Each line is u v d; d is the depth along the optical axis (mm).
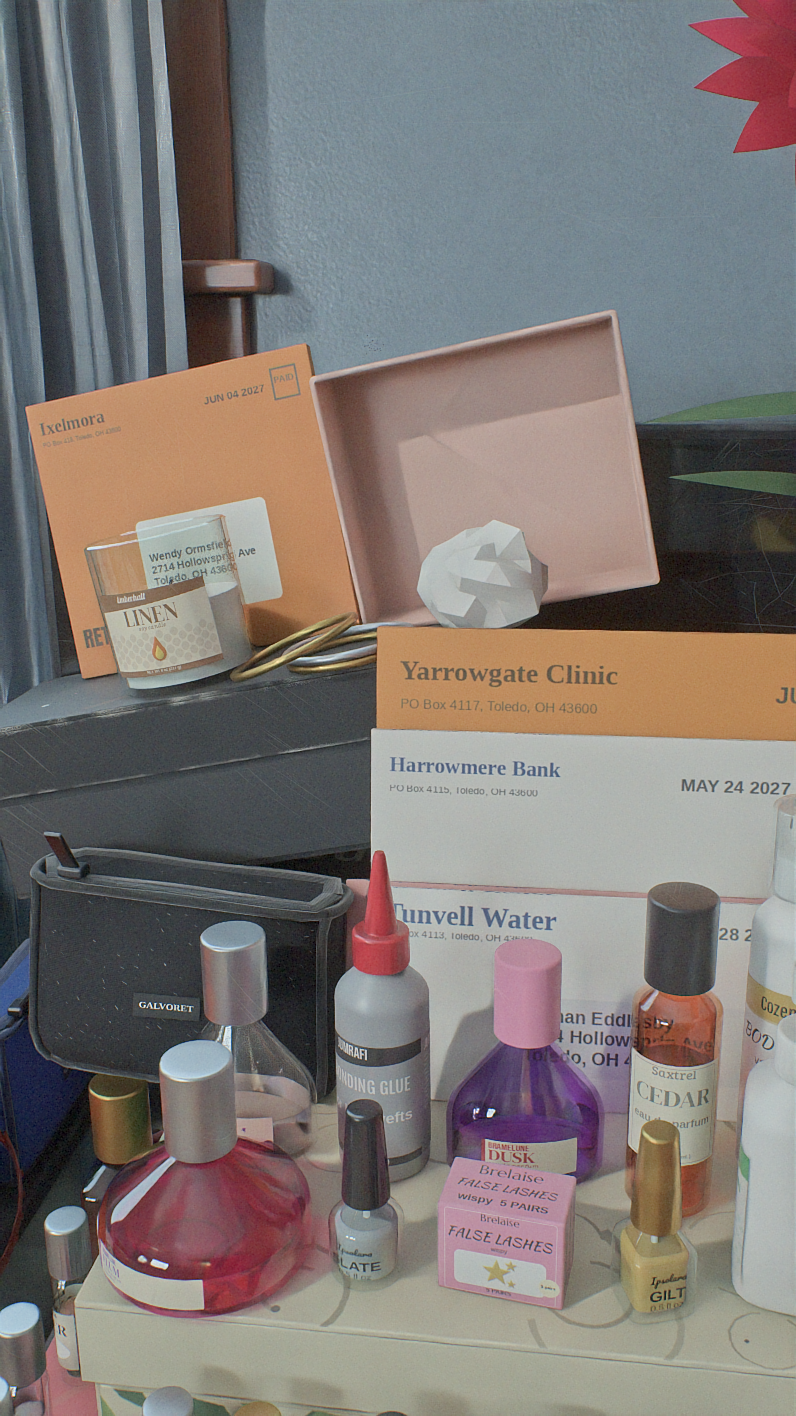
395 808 614
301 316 909
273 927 589
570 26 832
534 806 604
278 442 695
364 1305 485
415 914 613
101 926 607
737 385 881
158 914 601
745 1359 457
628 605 706
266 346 919
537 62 840
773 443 670
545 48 837
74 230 827
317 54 858
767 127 498
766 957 522
